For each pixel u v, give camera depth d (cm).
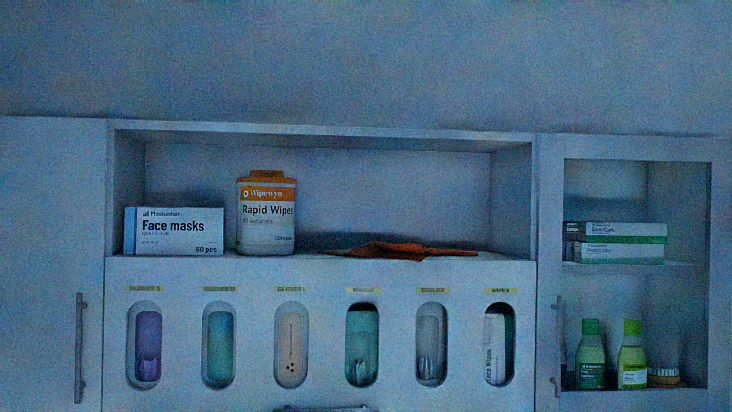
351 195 169.1
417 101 172.0
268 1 167.9
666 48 179.3
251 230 139.4
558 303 138.1
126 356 133.3
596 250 148.9
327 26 169.5
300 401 136.2
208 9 166.3
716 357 145.7
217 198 165.5
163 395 133.2
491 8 174.1
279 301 135.7
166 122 135.0
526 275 141.3
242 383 134.9
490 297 140.4
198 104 166.0
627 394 143.5
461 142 147.8
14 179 130.0
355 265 137.4
